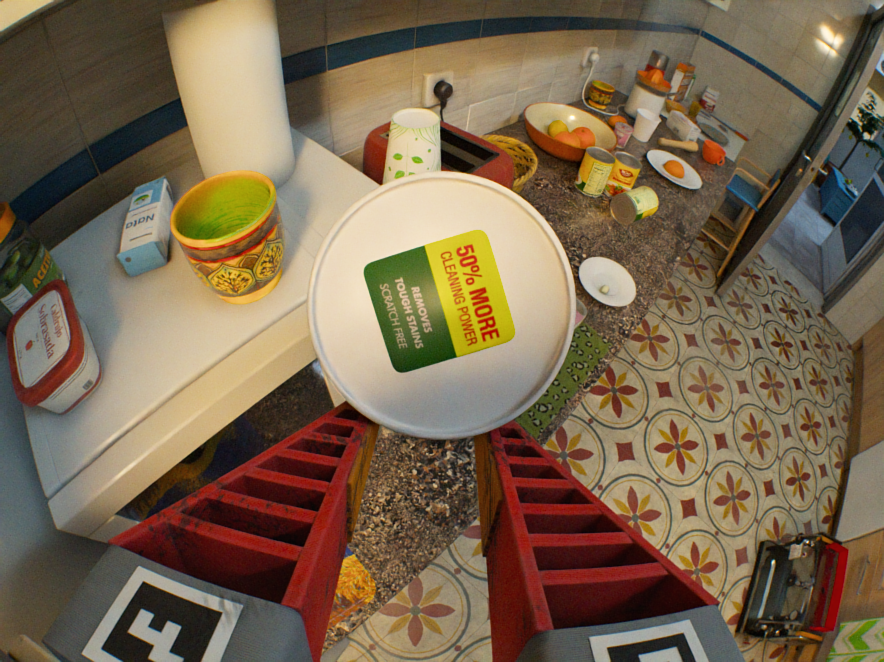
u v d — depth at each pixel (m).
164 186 0.365
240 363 0.298
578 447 1.497
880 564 0.714
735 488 1.403
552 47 0.964
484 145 0.647
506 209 0.095
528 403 0.098
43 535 0.231
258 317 0.321
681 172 1.023
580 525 0.073
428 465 0.530
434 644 1.051
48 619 0.157
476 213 0.095
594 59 1.094
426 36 0.665
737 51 1.687
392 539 0.469
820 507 1.319
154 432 0.255
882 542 0.782
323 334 0.099
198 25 0.233
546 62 1.000
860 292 1.793
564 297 0.097
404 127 0.393
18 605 0.134
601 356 0.653
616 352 0.661
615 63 1.301
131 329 0.300
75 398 0.242
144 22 0.308
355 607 0.410
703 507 1.357
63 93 0.283
